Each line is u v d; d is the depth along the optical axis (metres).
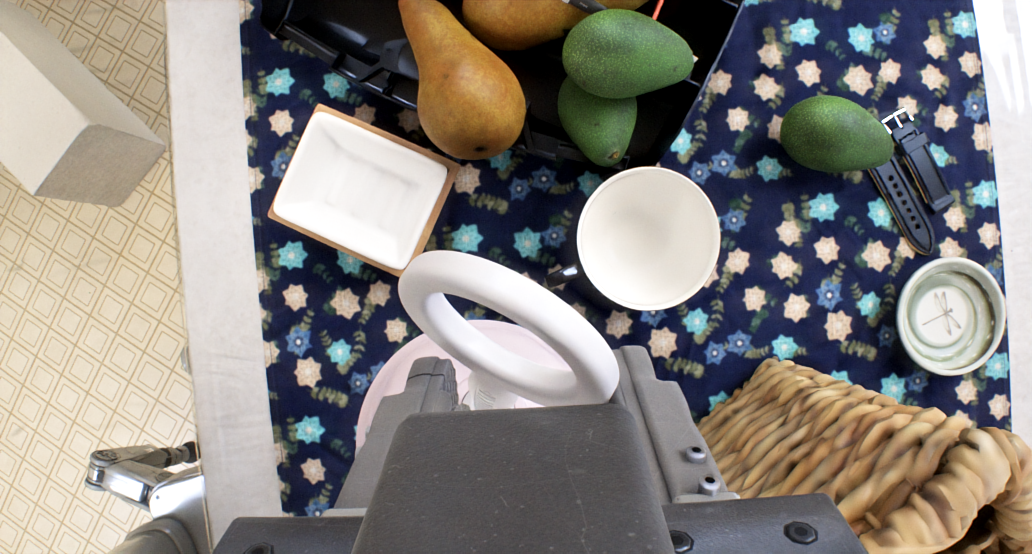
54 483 1.279
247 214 0.505
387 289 0.500
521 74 0.491
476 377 0.187
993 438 0.236
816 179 0.487
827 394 0.374
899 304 0.464
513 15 0.408
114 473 1.026
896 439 0.280
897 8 0.483
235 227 0.506
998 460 0.231
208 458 0.509
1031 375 0.484
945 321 0.476
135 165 1.210
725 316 0.491
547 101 0.491
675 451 0.119
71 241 1.271
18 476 1.282
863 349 0.488
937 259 0.463
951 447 0.254
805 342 0.489
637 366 0.155
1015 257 0.484
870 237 0.486
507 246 0.496
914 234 0.481
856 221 0.487
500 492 0.063
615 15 0.379
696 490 0.107
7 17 1.108
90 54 1.265
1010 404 0.484
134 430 1.270
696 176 0.491
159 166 1.262
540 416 0.077
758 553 0.080
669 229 0.480
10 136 1.016
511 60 0.491
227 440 0.508
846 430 0.317
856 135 0.430
